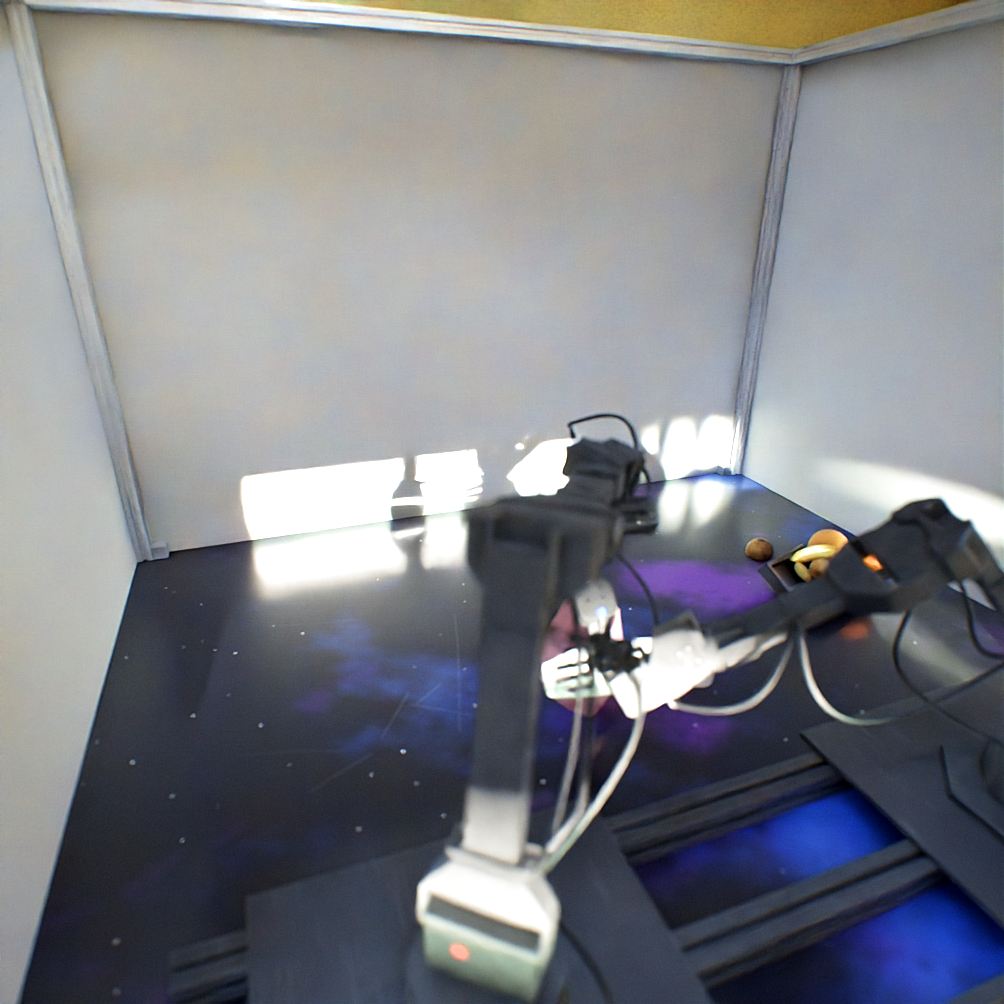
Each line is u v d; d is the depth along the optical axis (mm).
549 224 1432
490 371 1517
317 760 891
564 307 1517
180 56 1111
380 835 785
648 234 1517
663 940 625
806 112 1464
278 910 651
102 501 1182
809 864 748
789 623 667
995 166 1111
